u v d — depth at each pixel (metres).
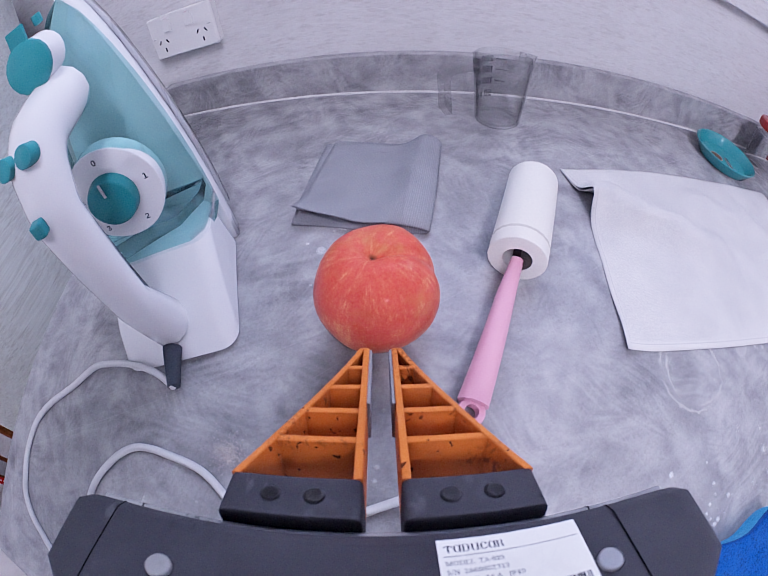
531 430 0.225
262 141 0.432
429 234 0.324
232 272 0.297
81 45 0.145
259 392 0.251
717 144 0.416
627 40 0.372
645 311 0.264
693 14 0.296
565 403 0.233
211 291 0.264
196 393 0.251
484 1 0.373
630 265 0.292
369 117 0.444
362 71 0.459
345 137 0.420
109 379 0.257
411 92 0.481
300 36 0.430
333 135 0.425
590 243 0.311
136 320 0.207
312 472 0.095
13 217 0.268
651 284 0.279
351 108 0.462
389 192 0.345
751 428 0.194
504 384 0.245
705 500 0.173
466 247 0.314
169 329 0.239
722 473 0.181
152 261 0.259
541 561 0.050
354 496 0.073
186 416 0.240
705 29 0.307
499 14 0.386
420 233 0.322
